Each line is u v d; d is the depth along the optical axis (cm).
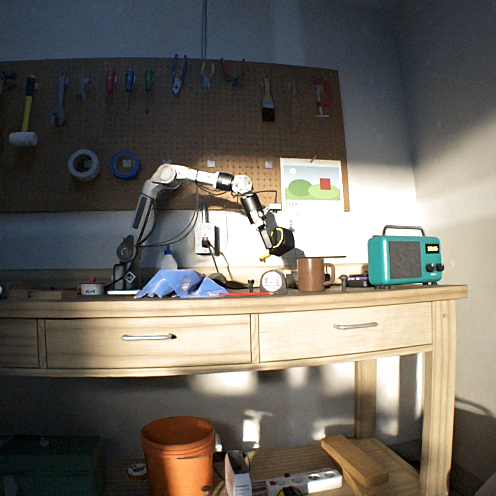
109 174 138.3
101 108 139.6
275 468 122.4
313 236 146.6
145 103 142.8
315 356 90.6
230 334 87.5
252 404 142.8
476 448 117.6
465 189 129.1
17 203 131.3
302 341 90.3
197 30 151.7
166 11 150.1
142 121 142.0
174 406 137.7
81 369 81.0
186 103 145.6
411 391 154.9
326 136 154.6
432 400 95.3
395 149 162.9
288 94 153.4
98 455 102.7
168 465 97.1
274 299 86.5
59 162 137.6
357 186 157.9
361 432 141.7
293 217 145.9
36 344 79.6
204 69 148.1
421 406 154.7
